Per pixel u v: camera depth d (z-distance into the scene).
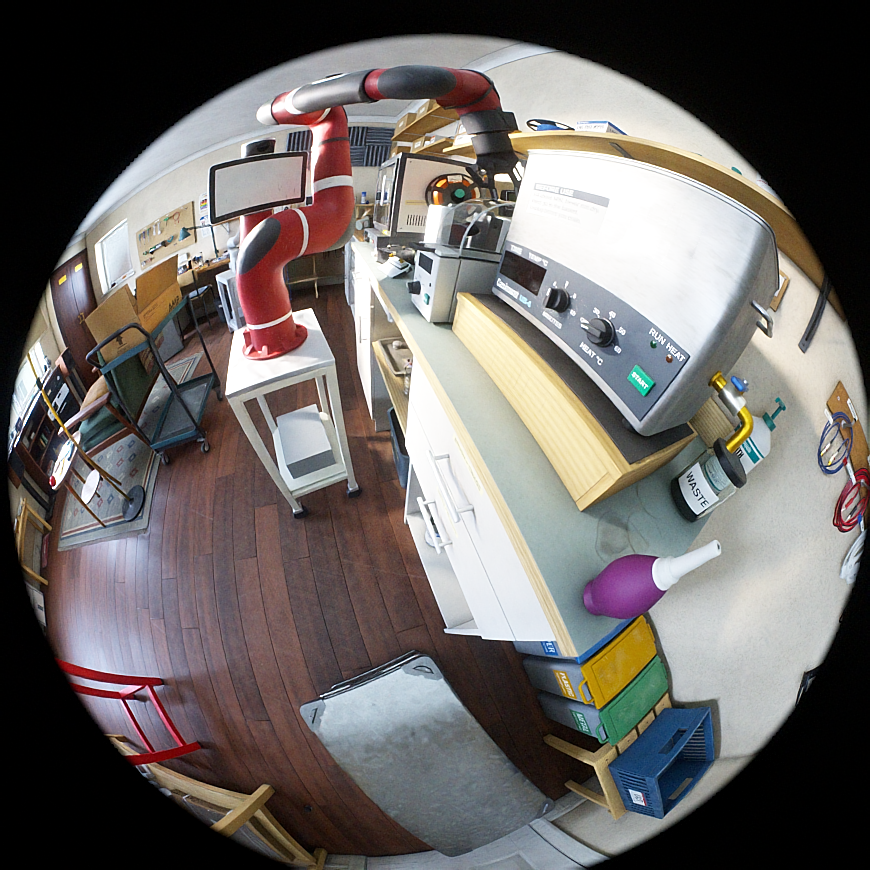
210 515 0.983
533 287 0.280
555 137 0.253
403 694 0.509
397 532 1.133
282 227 0.330
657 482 0.307
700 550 0.106
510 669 0.842
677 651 0.475
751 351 0.247
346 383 1.638
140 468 0.978
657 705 0.412
